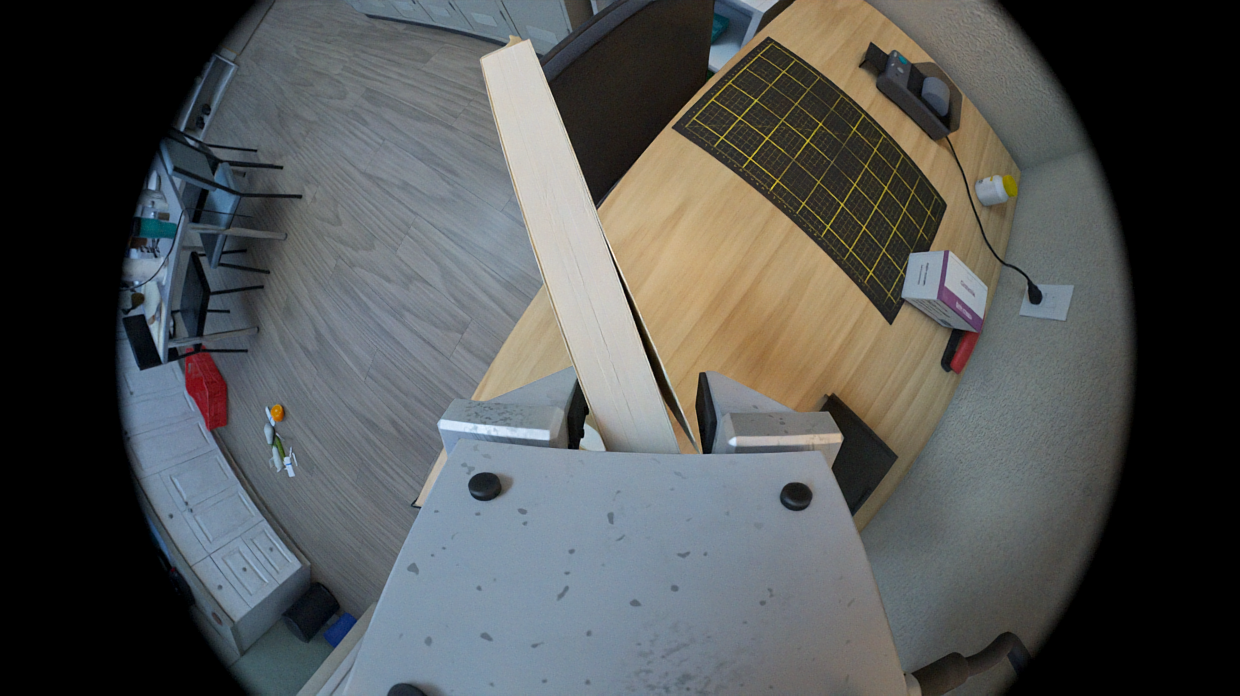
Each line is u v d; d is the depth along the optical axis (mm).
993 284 471
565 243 97
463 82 1150
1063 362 249
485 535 52
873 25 406
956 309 380
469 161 1200
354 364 1324
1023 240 402
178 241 540
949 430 478
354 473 1399
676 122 473
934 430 520
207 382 1242
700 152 481
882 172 463
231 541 1030
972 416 432
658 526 56
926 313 483
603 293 97
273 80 1112
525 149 96
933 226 467
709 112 468
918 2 303
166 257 528
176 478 895
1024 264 391
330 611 1477
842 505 57
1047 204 330
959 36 298
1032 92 254
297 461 1429
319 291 1291
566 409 98
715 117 469
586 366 99
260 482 1503
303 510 1483
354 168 1211
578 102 395
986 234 458
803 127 462
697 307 510
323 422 1376
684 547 52
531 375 531
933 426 516
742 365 517
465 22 927
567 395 102
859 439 524
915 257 458
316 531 1497
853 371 511
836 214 479
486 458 69
